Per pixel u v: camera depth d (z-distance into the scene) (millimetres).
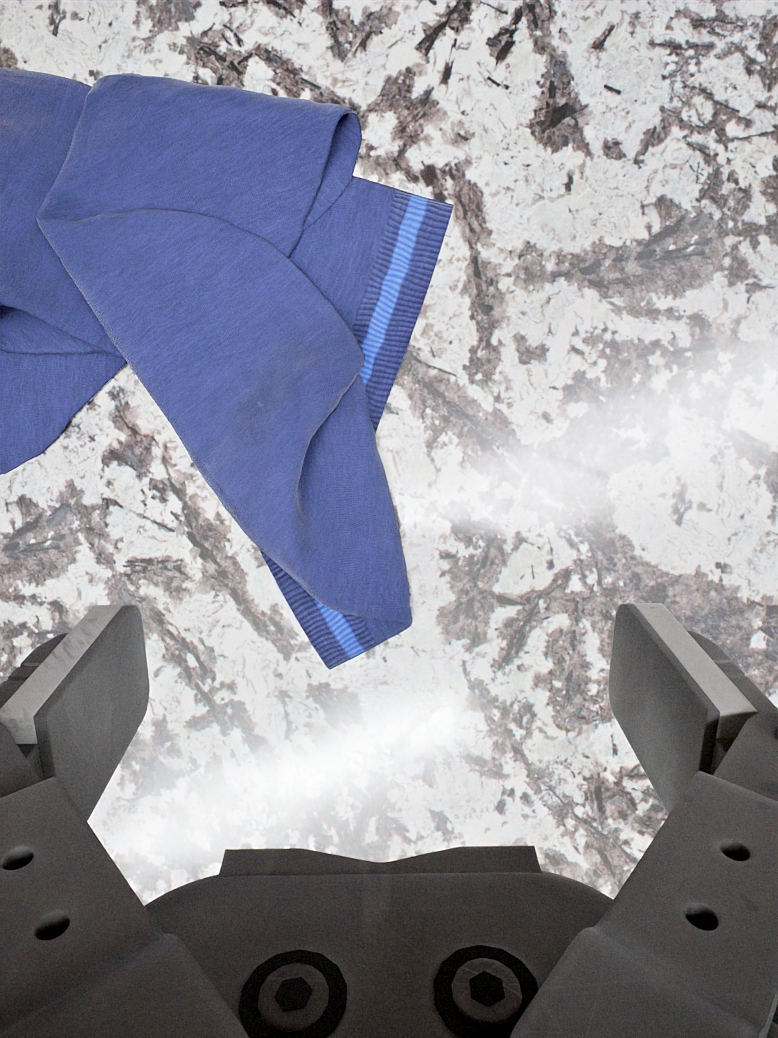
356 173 276
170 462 288
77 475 292
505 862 70
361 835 288
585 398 271
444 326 275
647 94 264
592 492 273
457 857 71
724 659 115
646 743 115
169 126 266
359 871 69
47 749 93
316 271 276
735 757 83
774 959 52
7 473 295
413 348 277
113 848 298
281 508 260
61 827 64
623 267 268
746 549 269
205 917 63
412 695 283
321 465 276
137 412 288
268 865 69
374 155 275
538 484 275
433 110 272
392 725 285
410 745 284
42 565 295
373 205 273
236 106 262
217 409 272
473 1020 54
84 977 50
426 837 286
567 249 269
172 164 273
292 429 256
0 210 266
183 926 62
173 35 280
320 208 273
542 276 271
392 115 273
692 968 52
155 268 270
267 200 271
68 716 98
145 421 288
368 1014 54
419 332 276
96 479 291
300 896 65
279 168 269
